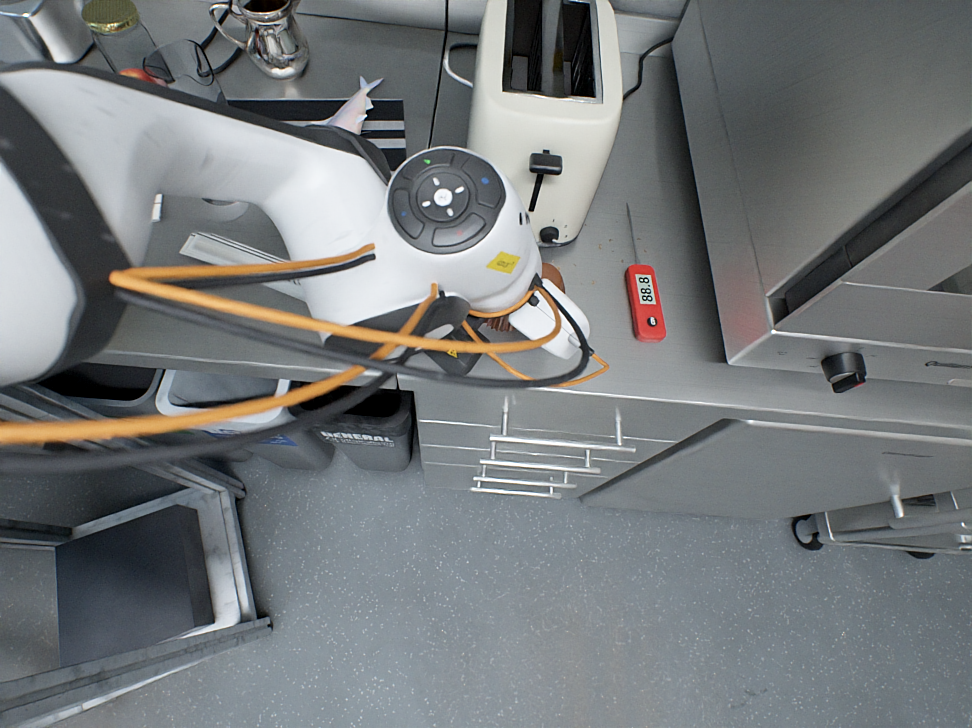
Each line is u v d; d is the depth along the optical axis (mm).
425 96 752
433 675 1183
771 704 1213
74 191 161
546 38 528
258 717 1121
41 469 111
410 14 804
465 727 1144
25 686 477
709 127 627
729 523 1397
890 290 390
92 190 170
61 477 1307
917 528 1014
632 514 1386
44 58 687
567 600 1277
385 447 1055
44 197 152
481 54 514
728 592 1317
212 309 567
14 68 197
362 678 1169
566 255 642
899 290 389
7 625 1158
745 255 520
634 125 762
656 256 653
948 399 594
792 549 1380
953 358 487
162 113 233
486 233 282
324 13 811
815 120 432
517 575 1294
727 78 593
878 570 1374
